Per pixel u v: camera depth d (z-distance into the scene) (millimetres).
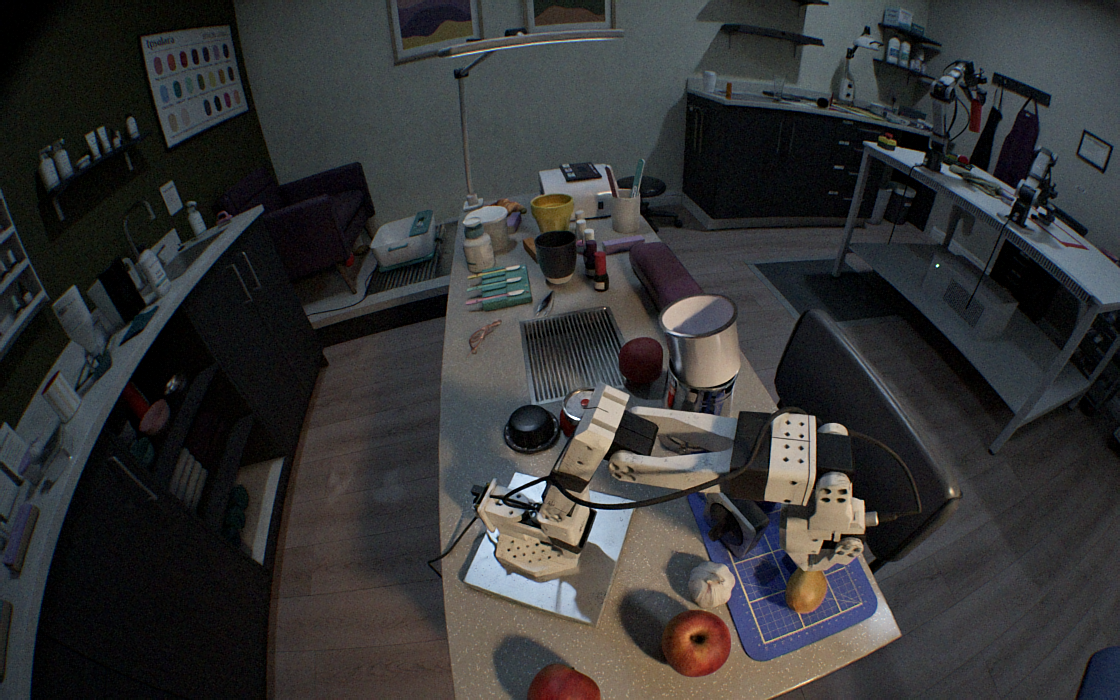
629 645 423
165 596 592
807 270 2376
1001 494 1351
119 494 519
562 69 2074
